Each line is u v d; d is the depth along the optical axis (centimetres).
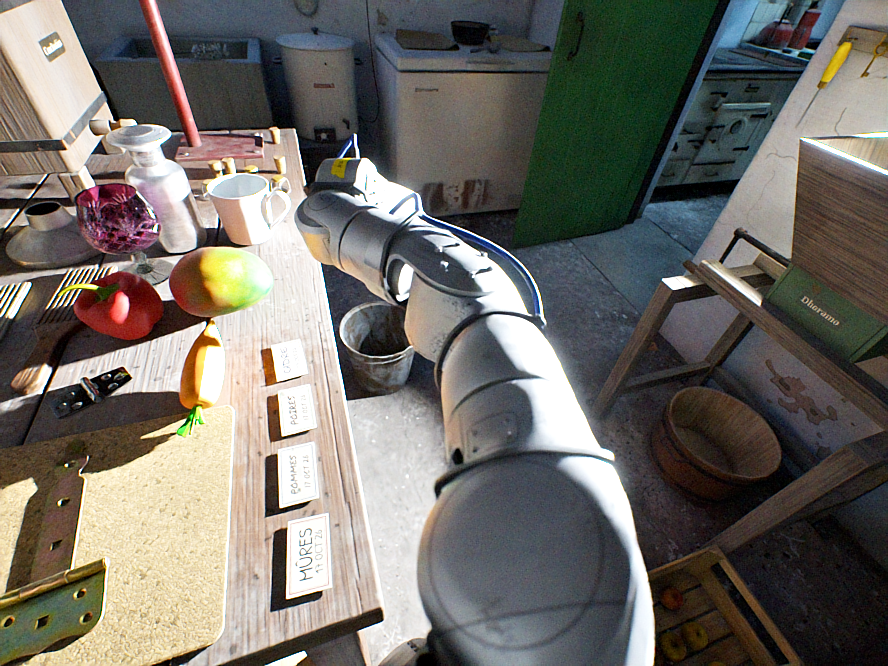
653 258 235.6
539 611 10.8
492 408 17.4
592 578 11.0
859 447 77.0
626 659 10.4
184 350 52.1
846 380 84.7
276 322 56.9
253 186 69.7
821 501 116.7
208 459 41.8
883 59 103.5
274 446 43.6
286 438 44.4
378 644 99.3
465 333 23.0
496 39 220.2
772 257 106.6
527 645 10.5
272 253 68.4
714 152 272.0
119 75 163.7
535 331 22.8
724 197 303.5
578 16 159.0
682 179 282.3
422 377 159.6
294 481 40.8
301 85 196.2
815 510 114.6
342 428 45.8
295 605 33.7
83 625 31.3
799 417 136.0
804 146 80.8
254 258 55.9
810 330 92.9
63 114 68.8
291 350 53.1
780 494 90.4
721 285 107.6
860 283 81.4
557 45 163.8
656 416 154.9
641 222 265.3
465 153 221.5
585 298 203.5
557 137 192.1
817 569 119.6
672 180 278.1
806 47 301.4
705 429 146.9
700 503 131.4
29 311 54.9
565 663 10.2
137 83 167.1
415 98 194.9
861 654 105.4
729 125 260.6
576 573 11.2
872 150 87.1
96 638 31.0
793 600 113.2
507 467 14.4
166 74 83.8
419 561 13.4
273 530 37.7
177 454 41.9
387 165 238.5
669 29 179.5
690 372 150.9
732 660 101.7
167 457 41.6
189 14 195.1
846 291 84.8
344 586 34.9
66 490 38.3
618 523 12.1
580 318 192.2
